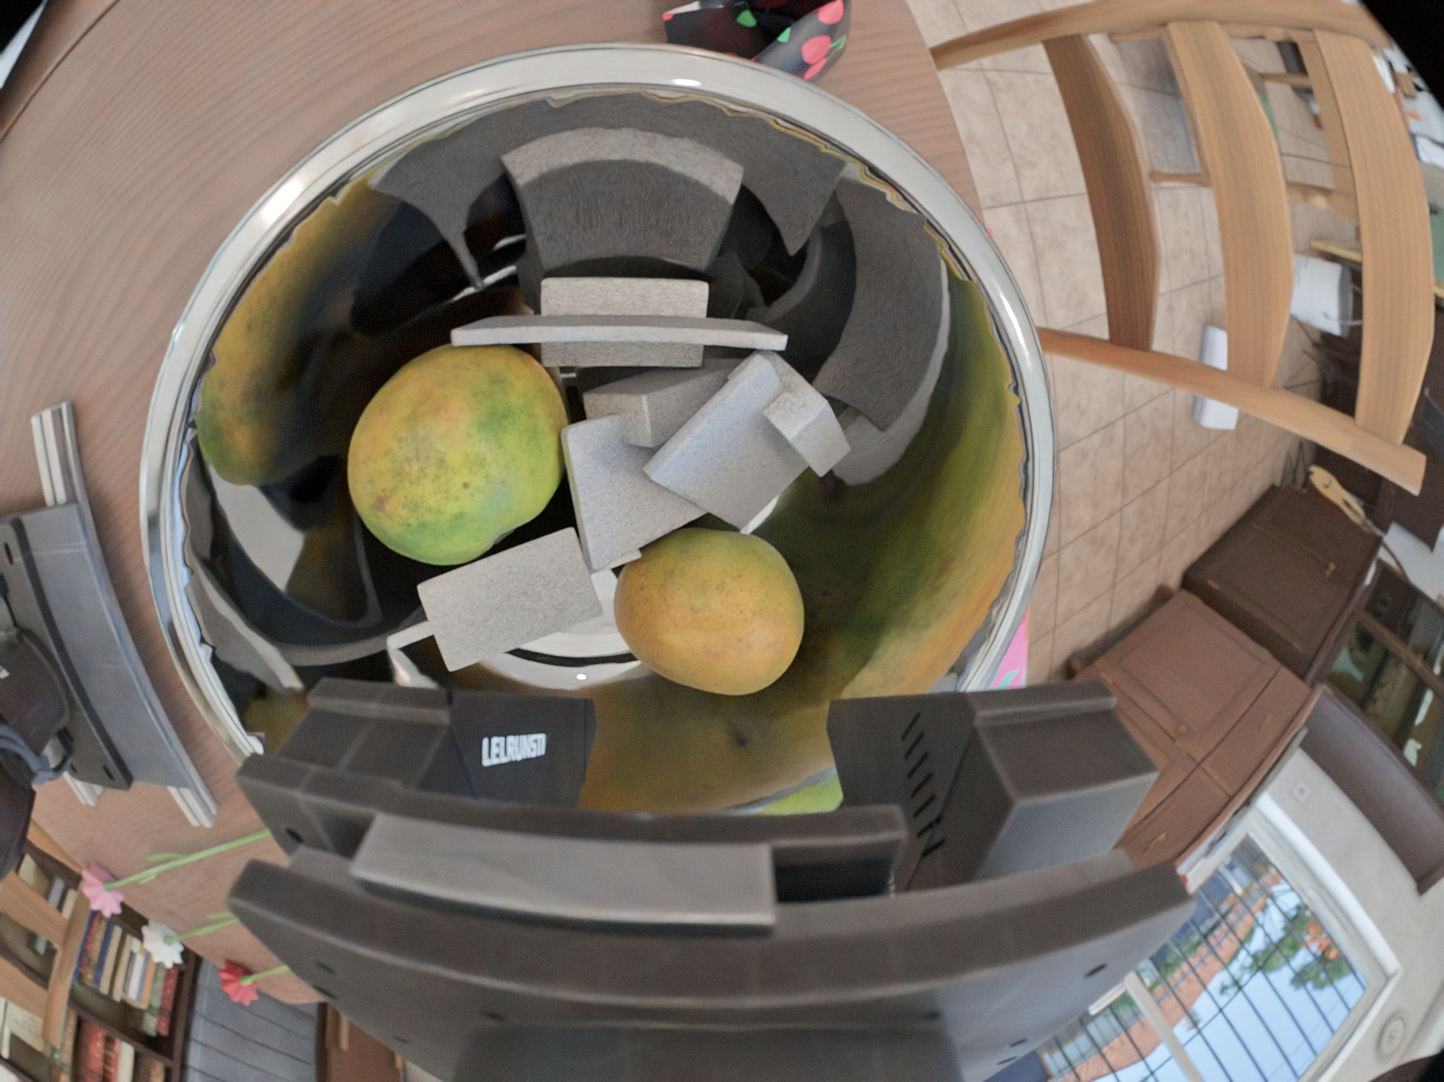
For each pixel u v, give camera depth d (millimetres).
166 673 210
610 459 178
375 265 118
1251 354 273
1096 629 1760
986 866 58
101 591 157
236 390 98
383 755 60
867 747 115
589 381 214
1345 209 355
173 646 101
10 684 108
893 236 122
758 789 232
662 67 76
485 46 132
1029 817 54
